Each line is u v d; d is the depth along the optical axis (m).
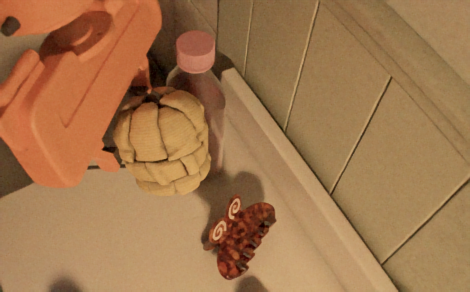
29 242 0.512
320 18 0.389
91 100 0.331
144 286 0.500
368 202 0.446
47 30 0.290
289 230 0.550
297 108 0.498
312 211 0.504
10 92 0.267
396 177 0.388
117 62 0.360
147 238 0.530
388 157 0.387
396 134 0.364
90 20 0.340
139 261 0.514
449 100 0.281
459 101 0.281
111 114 0.357
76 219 0.533
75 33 0.328
